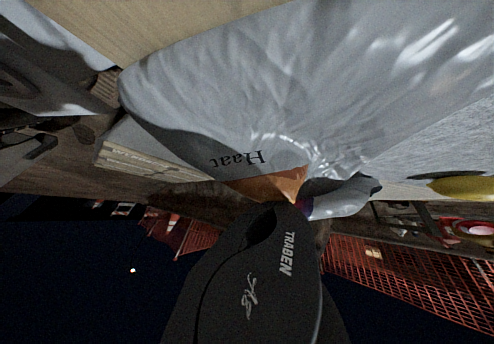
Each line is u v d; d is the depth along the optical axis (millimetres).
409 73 55
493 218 581
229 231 83
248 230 84
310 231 70
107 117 1072
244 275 51
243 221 92
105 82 732
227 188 1696
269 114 98
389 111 75
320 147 138
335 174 171
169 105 92
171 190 3156
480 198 159
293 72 62
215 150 129
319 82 65
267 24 50
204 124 112
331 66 57
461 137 108
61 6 58
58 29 135
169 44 68
